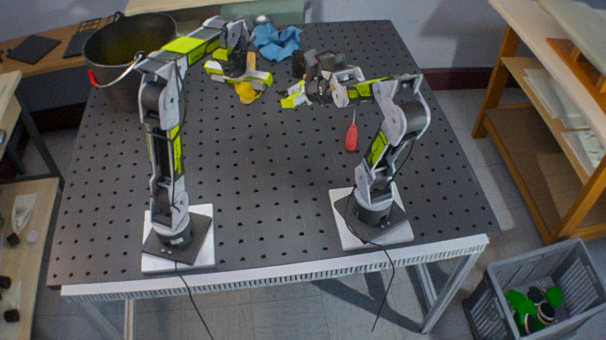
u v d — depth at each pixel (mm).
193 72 1555
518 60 2034
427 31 2441
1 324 1447
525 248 2018
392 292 1884
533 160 2077
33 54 1833
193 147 1311
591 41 1374
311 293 1881
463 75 2716
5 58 1862
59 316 1750
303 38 1701
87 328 1726
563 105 1801
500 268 1619
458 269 1347
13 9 1865
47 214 1815
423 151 1310
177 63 807
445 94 2768
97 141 1329
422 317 1804
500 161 2394
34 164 2348
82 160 1276
